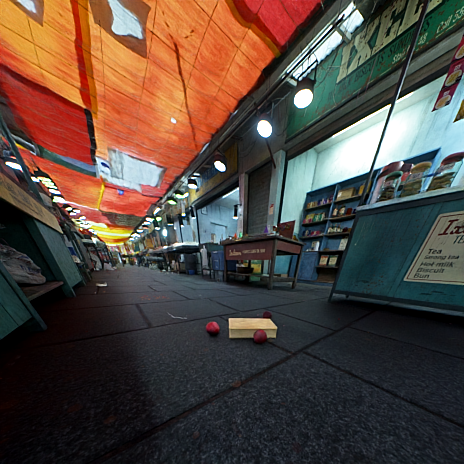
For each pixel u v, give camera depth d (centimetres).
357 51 183.3
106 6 148.1
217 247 360.3
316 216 358.3
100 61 191.4
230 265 338.4
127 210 753.8
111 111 250.5
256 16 153.8
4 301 50.2
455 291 106.6
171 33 165.7
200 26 161.4
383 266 131.1
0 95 260.1
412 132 239.8
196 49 179.6
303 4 146.9
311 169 345.3
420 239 111.3
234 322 74.6
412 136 240.8
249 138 324.4
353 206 317.8
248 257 257.1
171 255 594.2
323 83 213.3
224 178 409.0
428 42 149.4
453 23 138.3
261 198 361.1
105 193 570.2
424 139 233.6
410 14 152.2
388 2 159.2
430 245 109.1
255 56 186.5
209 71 198.0
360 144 285.6
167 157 366.2
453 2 135.9
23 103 250.5
